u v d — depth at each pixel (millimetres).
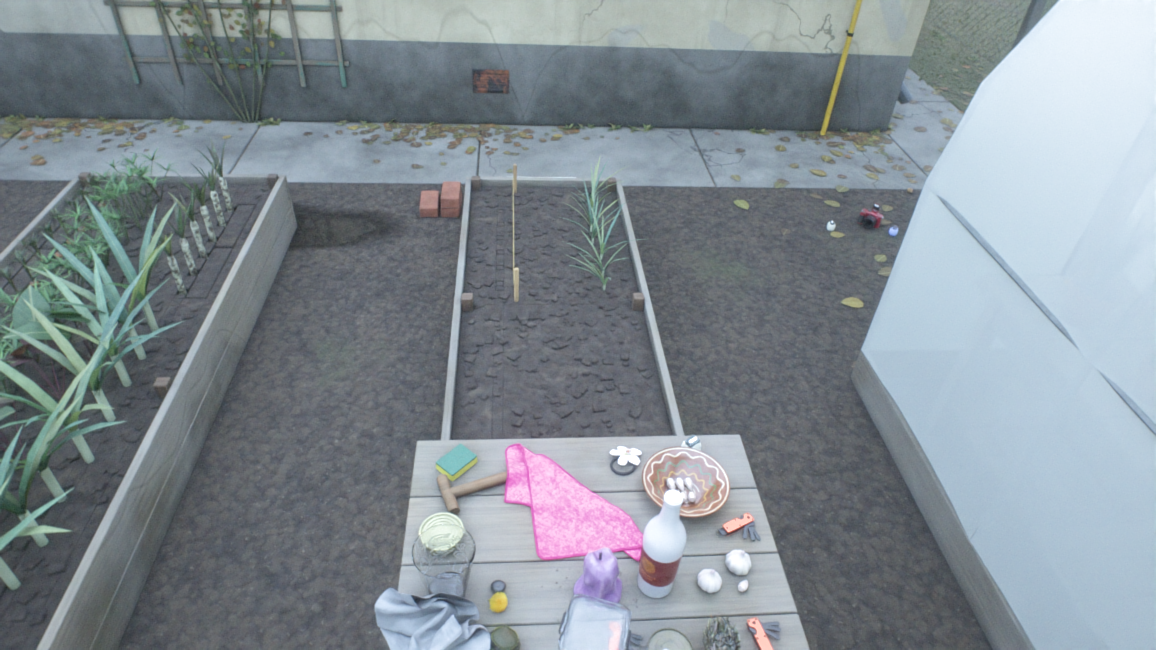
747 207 4238
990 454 2220
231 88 4688
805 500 2603
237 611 2167
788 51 4802
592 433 2442
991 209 2246
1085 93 2003
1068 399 1896
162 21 4375
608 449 1763
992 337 2224
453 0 4453
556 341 2793
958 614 2281
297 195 4093
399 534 2407
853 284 3687
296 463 2614
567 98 4896
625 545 1546
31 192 3977
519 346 2770
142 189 3538
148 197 3469
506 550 1530
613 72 4807
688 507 1628
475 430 2426
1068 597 1919
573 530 1573
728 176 4548
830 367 3177
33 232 3168
